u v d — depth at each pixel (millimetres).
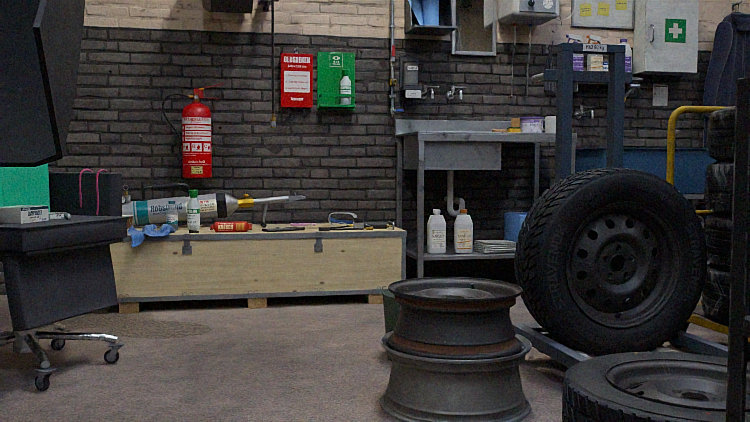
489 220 4497
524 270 2417
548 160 4558
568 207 2338
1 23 926
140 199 4061
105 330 3109
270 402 2174
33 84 886
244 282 3568
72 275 2435
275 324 3236
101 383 2357
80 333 2548
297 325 3218
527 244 2399
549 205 2376
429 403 1990
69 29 850
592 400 1669
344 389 2302
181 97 4080
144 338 2969
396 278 3727
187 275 3510
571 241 2355
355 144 4295
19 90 878
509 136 3938
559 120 2583
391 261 3716
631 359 1988
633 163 3999
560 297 2350
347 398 2213
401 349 2045
